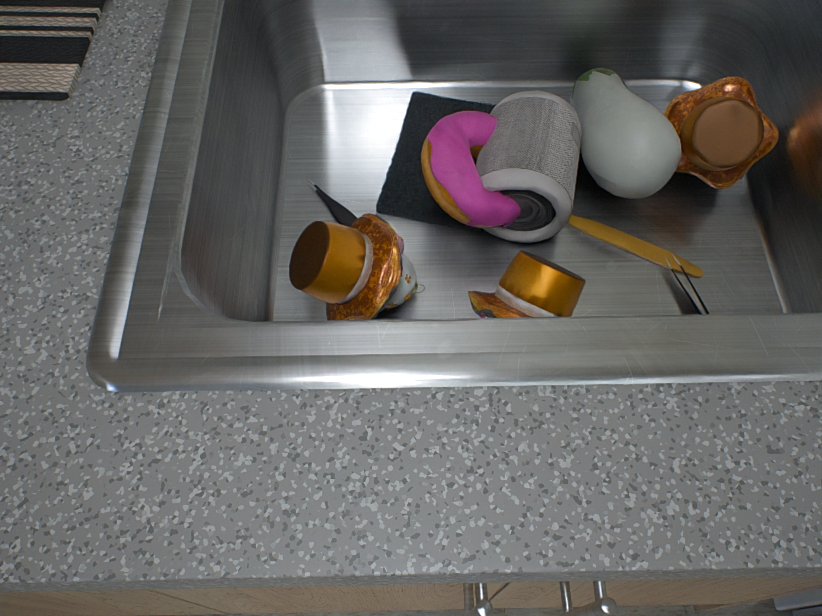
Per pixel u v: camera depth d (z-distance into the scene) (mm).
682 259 576
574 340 352
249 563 302
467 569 301
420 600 851
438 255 582
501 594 801
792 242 555
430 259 580
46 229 389
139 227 385
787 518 311
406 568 301
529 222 564
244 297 498
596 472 322
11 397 340
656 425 333
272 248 581
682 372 342
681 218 601
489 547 305
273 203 597
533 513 313
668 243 588
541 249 585
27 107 434
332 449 327
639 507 314
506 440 329
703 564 302
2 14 470
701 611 1126
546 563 302
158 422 333
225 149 471
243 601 820
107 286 366
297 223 598
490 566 302
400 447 327
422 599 840
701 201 610
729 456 325
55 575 300
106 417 335
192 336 353
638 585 739
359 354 348
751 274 573
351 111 662
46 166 411
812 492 317
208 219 430
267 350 349
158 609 898
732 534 308
